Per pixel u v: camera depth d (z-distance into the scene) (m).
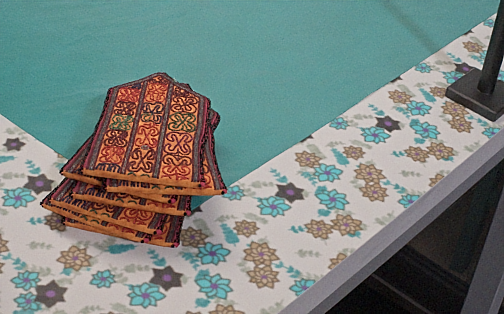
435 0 1.160
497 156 1.037
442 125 0.959
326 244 0.808
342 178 0.878
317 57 1.028
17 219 0.790
